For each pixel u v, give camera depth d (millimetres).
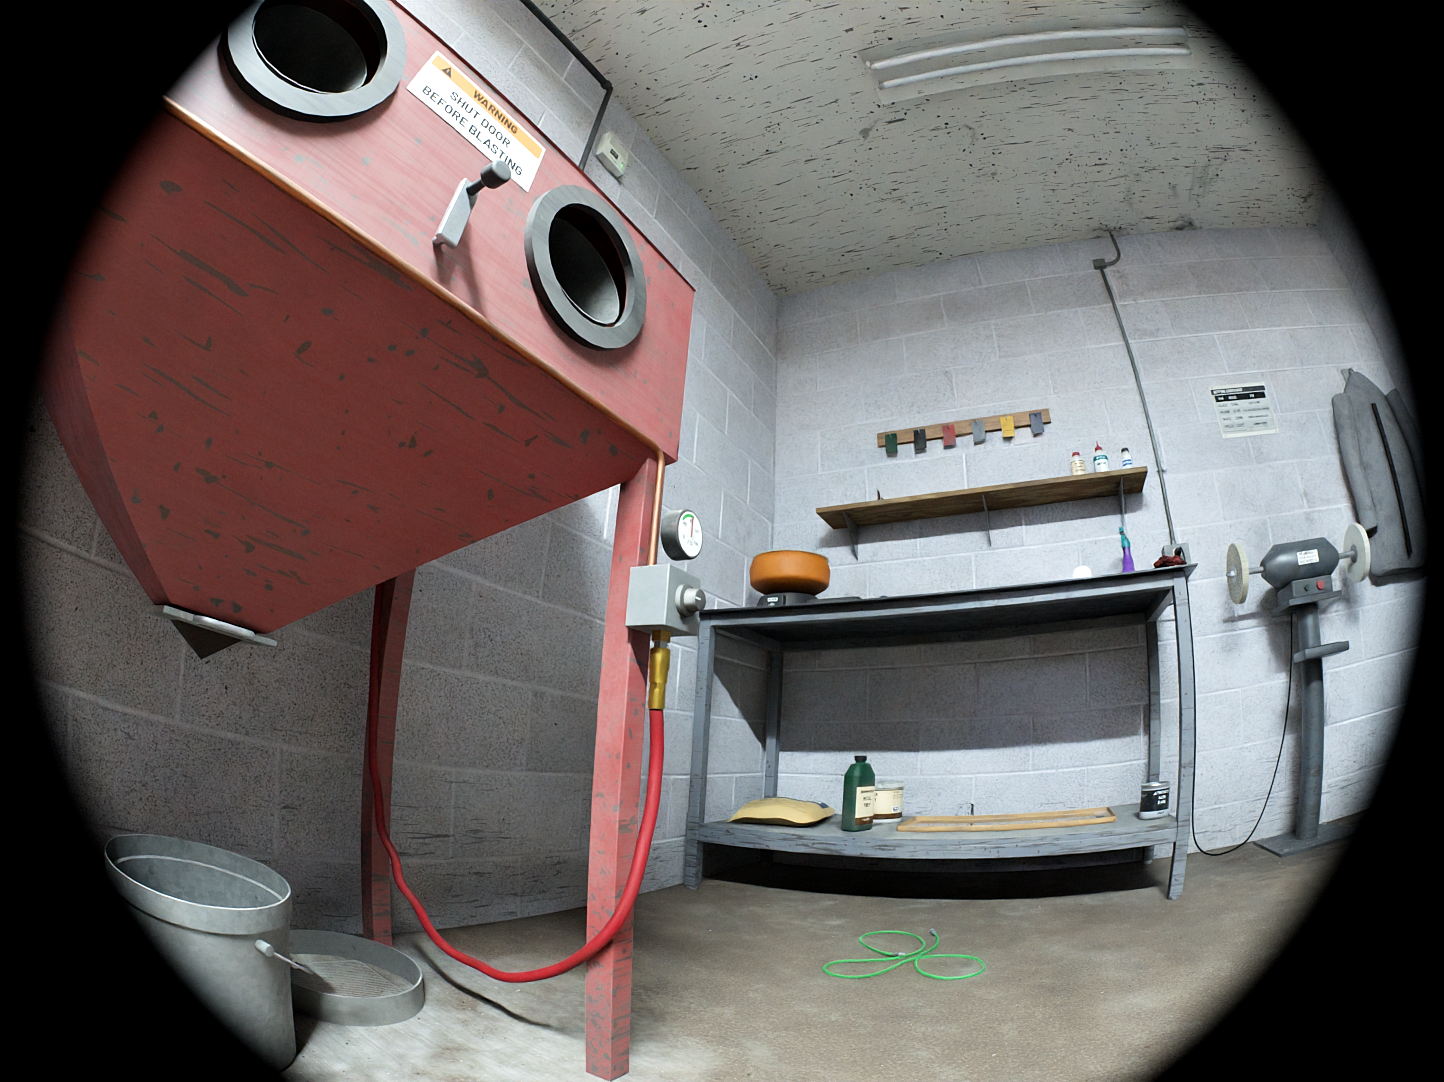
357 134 407
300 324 426
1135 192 1994
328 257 414
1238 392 1831
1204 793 1524
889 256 2710
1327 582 1269
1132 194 2010
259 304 389
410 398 540
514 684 1348
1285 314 1755
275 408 443
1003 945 1039
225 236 336
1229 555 1580
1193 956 684
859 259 2756
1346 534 1334
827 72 1780
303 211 376
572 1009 752
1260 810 1374
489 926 1100
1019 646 2049
